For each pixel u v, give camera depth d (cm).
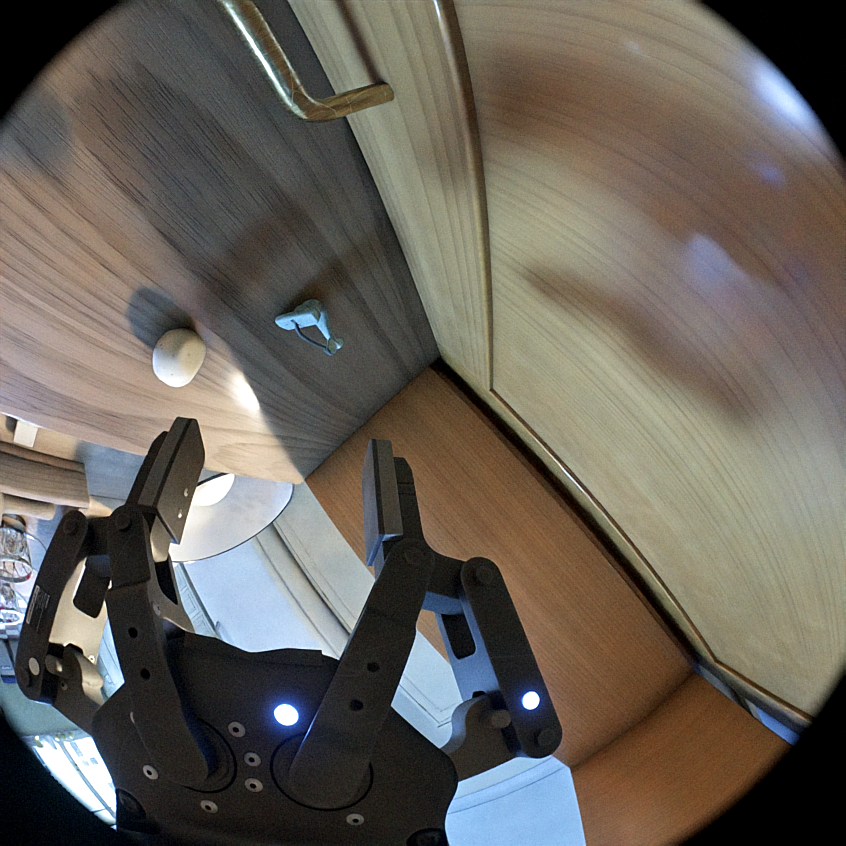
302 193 12.1
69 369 8.8
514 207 8.8
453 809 100.2
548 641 24.7
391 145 9.8
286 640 113.0
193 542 44.0
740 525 7.6
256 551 127.3
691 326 6.0
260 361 18.5
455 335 24.4
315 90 8.0
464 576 7.5
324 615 128.6
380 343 26.0
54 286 6.2
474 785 110.9
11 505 13.4
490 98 5.4
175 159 7.0
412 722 138.4
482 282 14.1
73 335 8.2
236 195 10.1
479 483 30.7
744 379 5.1
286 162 10.3
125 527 5.4
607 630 23.4
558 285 10.3
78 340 8.5
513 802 85.5
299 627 113.5
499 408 29.8
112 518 5.5
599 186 5.5
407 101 6.9
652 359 8.4
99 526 5.5
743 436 6.0
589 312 9.9
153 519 6.5
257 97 7.0
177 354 11.7
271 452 26.6
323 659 5.4
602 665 22.2
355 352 24.6
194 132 6.6
